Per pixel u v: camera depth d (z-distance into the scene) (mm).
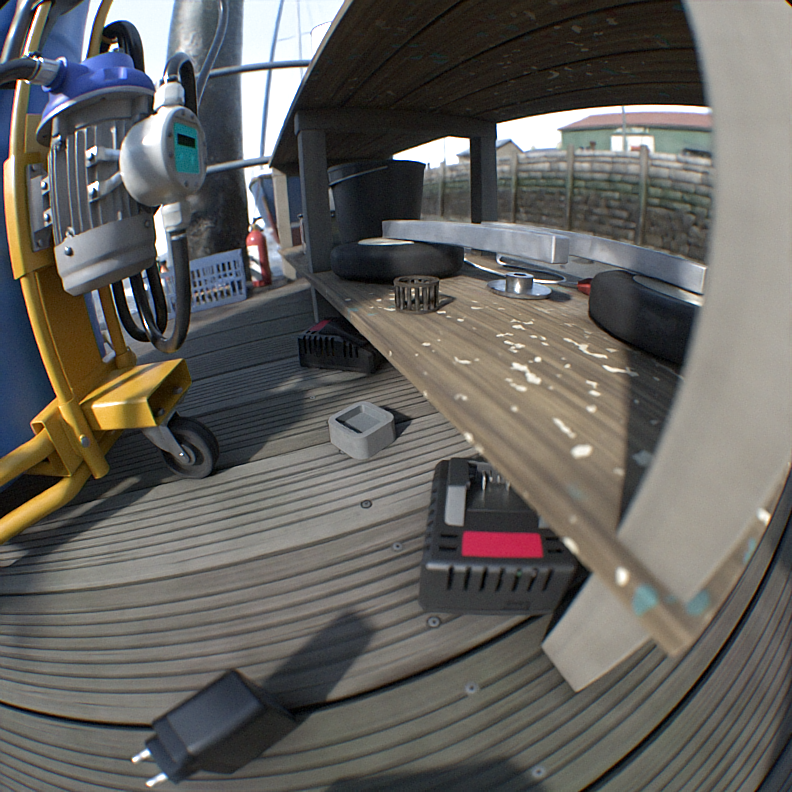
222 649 205
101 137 158
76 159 150
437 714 169
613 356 295
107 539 284
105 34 131
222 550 291
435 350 313
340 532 318
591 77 296
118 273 227
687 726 108
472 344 322
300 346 607
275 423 476
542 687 176
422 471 383
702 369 83
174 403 331
